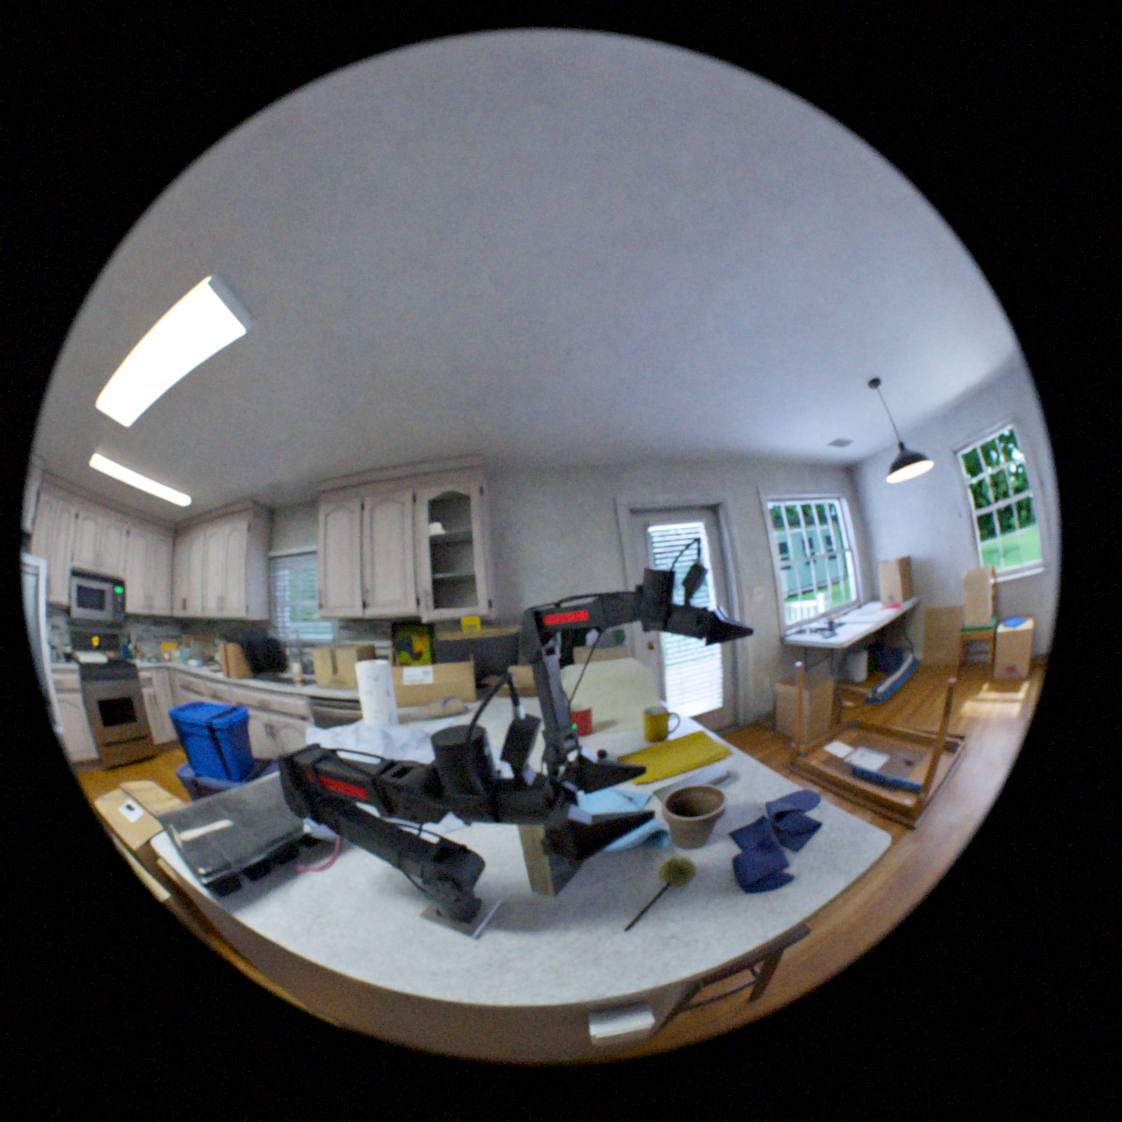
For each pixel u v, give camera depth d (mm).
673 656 2409
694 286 872
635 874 320
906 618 1932
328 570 2048
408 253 671
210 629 2187
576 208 583
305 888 208
